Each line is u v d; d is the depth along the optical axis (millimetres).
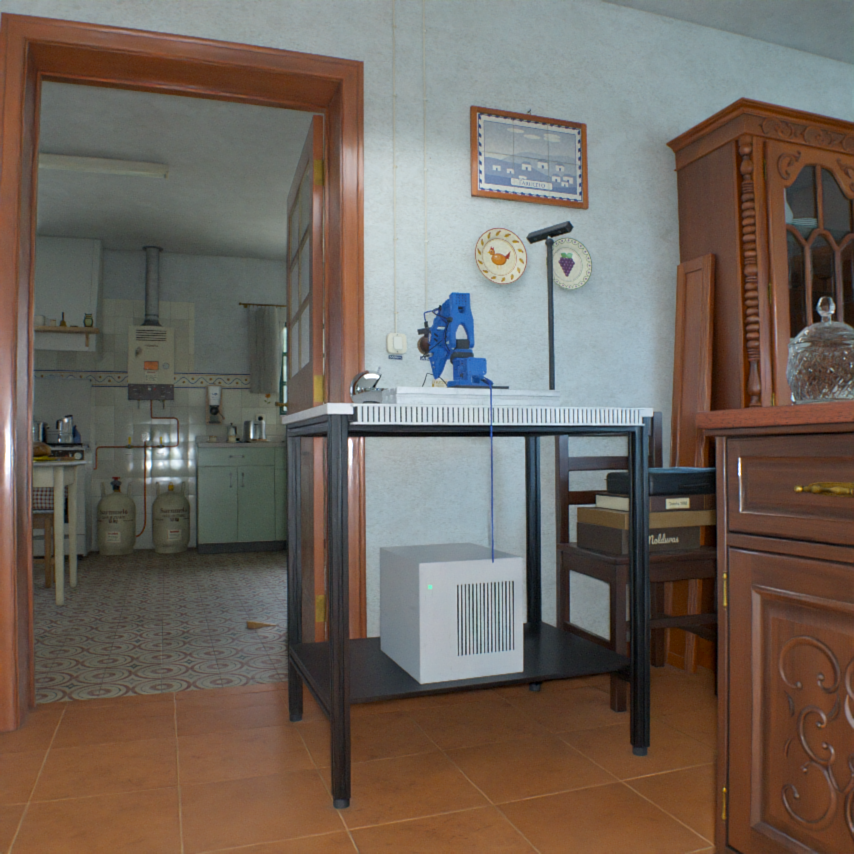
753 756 1118
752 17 2898
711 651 2640
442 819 1580
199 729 2115
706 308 2665
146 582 4595
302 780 1779
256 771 1830
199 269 6445
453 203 2583
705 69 2963
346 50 2472
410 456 2506
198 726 2138
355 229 2446
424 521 2516
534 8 2713
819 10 2832
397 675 1868
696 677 2558
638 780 1754
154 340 6091
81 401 6034
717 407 2667
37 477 3843
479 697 2393
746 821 1132
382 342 2486
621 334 2790
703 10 2859
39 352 6005
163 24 2280
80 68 2320
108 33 2207
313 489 2664
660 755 1899
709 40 2976
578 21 2773
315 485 2660
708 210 2703
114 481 5969
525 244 2669
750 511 1137
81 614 3653
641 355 2816
